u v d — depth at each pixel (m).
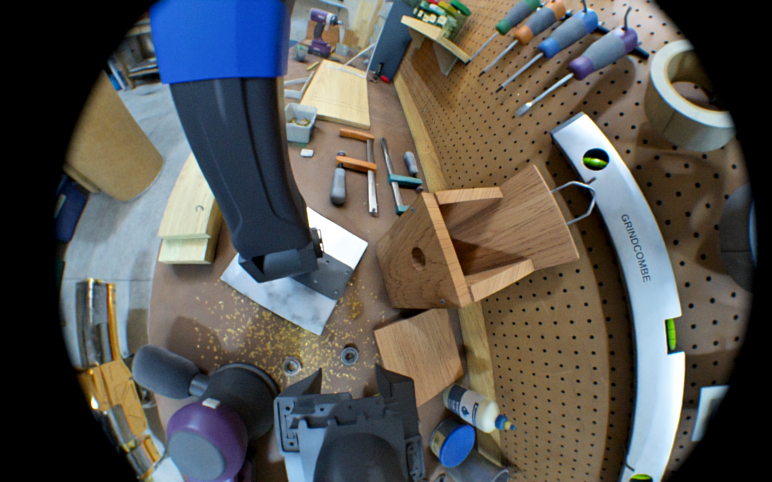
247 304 0.195
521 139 0.223
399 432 0.080
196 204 0.149
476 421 0.200
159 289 0.118
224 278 0.179
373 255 0.333
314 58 0.501
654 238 0.075
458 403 0.248
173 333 0.115
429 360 0.291
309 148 0.339
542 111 0.179
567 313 0.174
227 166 0.050
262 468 0.100
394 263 0.268
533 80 0.174
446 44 0.241
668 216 0.066
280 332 0.207
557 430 0.138
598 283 0.141
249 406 0.113
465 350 0.356
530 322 0.224
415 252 0.222
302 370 0.202
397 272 0.263
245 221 0.078
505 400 0.239
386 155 0.437
